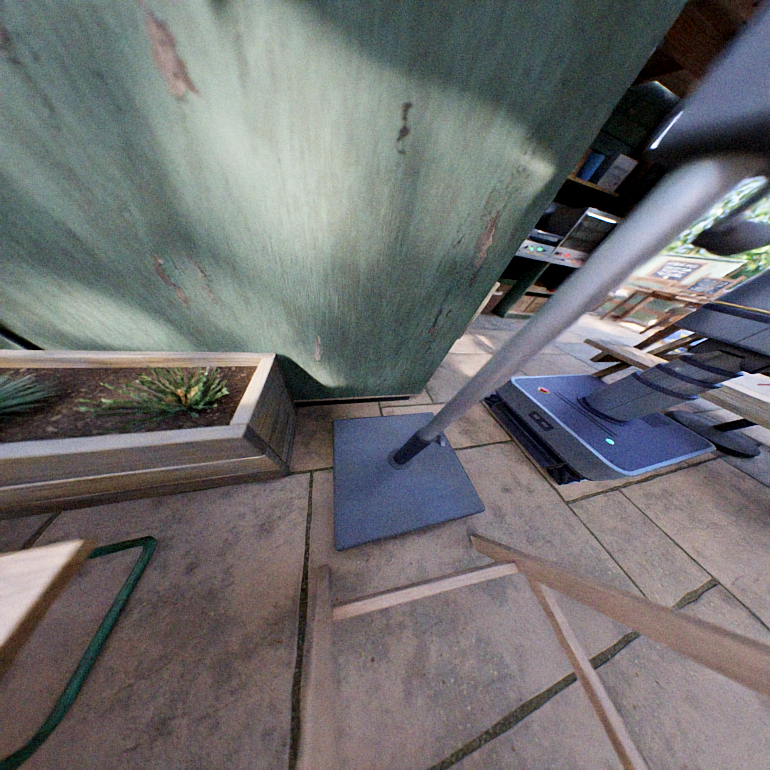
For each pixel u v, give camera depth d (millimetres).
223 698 332
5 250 290
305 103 234
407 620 431
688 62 1132
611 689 401
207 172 264
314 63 215
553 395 843
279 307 443
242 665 359
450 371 1316
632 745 253
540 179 337
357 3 194
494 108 264
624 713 381
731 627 506
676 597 538
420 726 339
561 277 2472
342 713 338
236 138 246
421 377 815
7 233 276
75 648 347
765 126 88
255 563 464
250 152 257
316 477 641
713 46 1092
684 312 1053
